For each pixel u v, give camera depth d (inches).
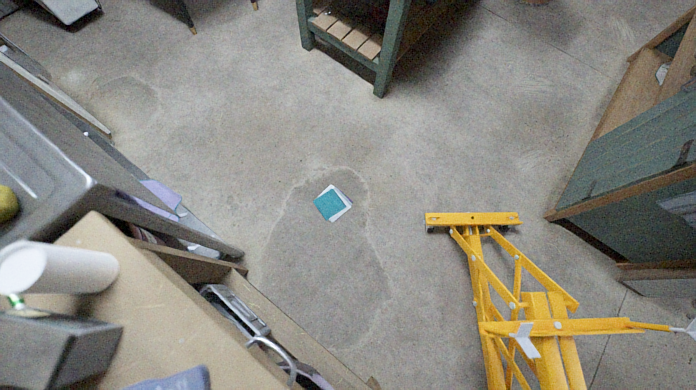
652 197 39.59
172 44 67.14
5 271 13.15
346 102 64.39
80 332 13.72
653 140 41.60
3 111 19.90
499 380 44.39
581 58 72.95
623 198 42.59
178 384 14.92
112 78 63.06
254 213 54.63
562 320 33.03
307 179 57.59
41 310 16.11
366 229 54.81
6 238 17.12
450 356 48.24
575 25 76.90
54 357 12.76
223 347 16.50
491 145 62.71
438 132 63.08
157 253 25.02
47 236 18.08
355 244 53.72
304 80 65.78
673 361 49.94
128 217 23.32
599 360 49.33
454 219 52.30
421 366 47.50
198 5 71.73
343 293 50.67
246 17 71.27
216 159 57.95
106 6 69.93
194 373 15.12
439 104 65.64
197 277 34.95
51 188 18.54
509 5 78.09
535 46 73.47
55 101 46.66
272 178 57.24
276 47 68.59
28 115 21.18
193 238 33.83
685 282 43.88
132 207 23.09
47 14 68.07
